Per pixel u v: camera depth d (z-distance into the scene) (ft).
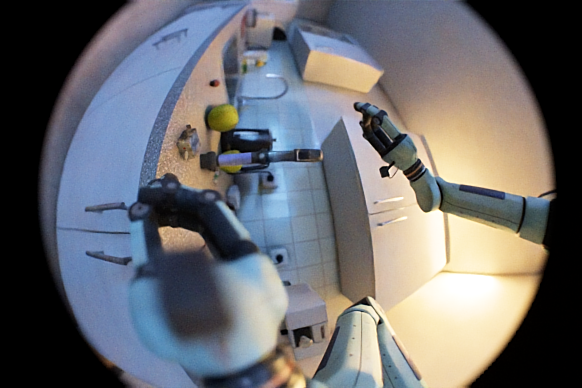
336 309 2.379
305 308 0.989
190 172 0.882
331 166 2.660
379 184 1.918
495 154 1.304
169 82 0.747
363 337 0.384
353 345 0.332
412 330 1.444
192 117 0.847
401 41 2.713
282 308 0.255
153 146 0.516
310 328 0.957
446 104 2.403
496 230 1.337
